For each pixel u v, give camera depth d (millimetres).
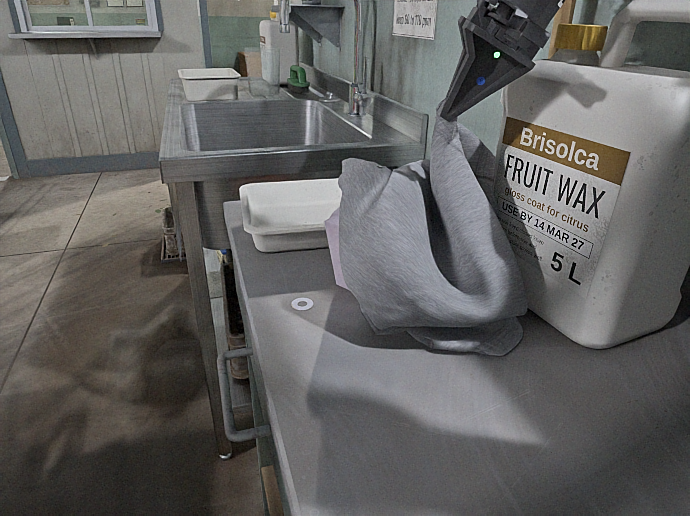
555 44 432
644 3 357
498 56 368
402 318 389
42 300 1944
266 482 929
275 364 391
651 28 484
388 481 295
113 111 3331
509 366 395
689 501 284
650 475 301
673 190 348
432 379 379
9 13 2882
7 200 2938
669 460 311
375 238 391
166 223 2424
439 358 403
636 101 328
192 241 951
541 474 301
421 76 986
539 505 281
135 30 3149
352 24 1342
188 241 948
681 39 455
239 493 1184
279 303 473
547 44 630
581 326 408
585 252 393
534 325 449
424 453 314
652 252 374
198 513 1132
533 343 424
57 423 1364
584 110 366
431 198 488
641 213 351
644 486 293
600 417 346
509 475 300
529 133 427
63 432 1336
